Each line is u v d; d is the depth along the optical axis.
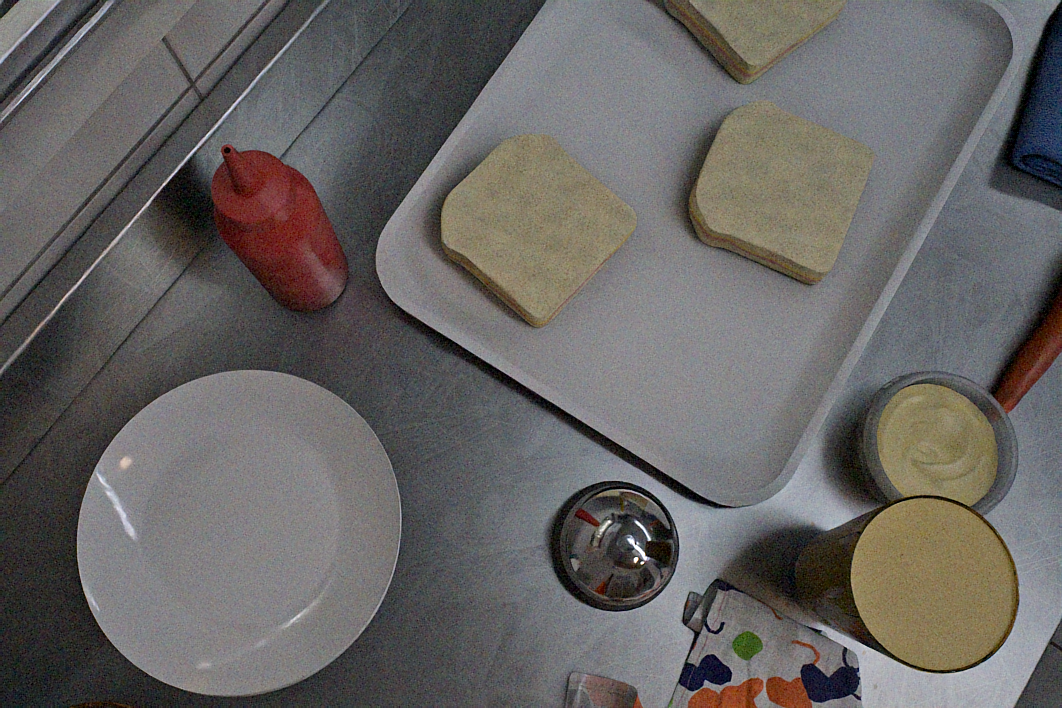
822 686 0.554
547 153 0.617
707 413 0.606
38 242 0.511
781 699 0.560
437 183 0.626
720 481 0.587
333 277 0.587
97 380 0.604
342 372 0.610
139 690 0.559
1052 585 0.590
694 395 0.609
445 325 0.597
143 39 0.497
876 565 0.451
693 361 0.614
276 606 0.557
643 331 0.618
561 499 0.594
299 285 0.561
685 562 0.587
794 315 0.624
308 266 0.541
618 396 0.607
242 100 0.558
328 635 0.546
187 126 0.551
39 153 0.480
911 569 0.451
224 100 0.556
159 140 0.551
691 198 0.625
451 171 0.632
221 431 0.580
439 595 0.578
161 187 0.542
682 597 0.582
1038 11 0.691
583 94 0.659
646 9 0.677
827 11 0.650
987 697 0.573
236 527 0.567
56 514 0.583
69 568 0.575
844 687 0.550
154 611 0.551
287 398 0.580
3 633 0.565
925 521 0.457
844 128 0.659
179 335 0.612
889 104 0.664
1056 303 0.621
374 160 0.646
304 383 0.579
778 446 0.596
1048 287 0.639
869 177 0.650
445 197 0.633
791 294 0.628
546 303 0.592
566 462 0.600
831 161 0.623
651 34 0.672
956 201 0.652
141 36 0.498
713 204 0.613
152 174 0.543
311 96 0.629
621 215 0.609
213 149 0.563
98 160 0.513
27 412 0.560
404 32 0.671
